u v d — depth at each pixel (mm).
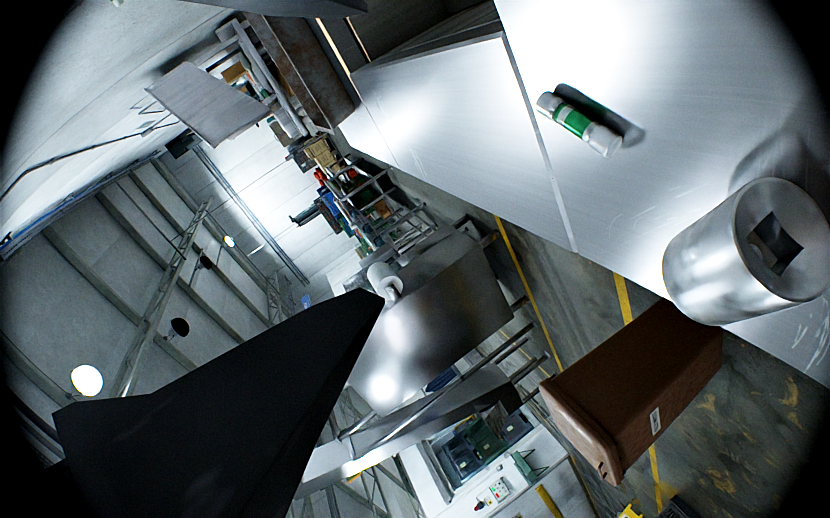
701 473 2388
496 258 3633
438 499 7632
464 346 3416
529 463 7355
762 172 133
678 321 1562
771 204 124
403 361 3208
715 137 143
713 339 1445
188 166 14343
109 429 70
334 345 86
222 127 2235
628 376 1480
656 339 1547
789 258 124
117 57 1407
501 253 3412
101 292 6377
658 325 1593
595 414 1422
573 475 7530
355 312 97
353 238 18124
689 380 1468
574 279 2445
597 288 2244
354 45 581
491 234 3143
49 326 4779
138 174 11125
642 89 161
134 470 62
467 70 282
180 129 8069
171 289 7560
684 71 138
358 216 5335
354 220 5542
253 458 64
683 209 182
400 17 590
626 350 1573
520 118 262
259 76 2780
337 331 90
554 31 185
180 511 56
